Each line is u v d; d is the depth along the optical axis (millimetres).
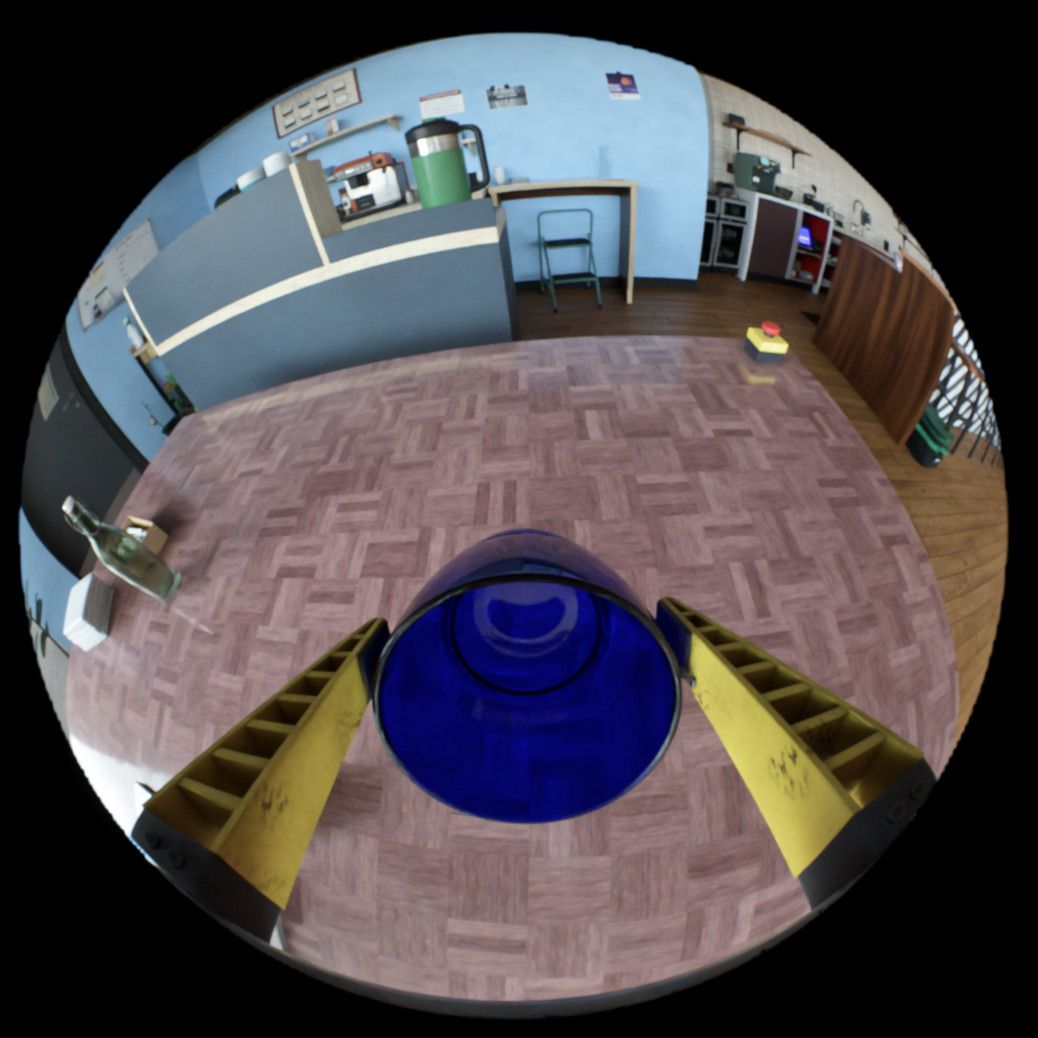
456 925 214
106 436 1451
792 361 637
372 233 736
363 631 101
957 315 632
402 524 493
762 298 2419
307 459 613
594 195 1990
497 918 218
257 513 551
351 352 1044
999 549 764
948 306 538
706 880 212
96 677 379
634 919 201
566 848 256
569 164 1805
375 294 886
